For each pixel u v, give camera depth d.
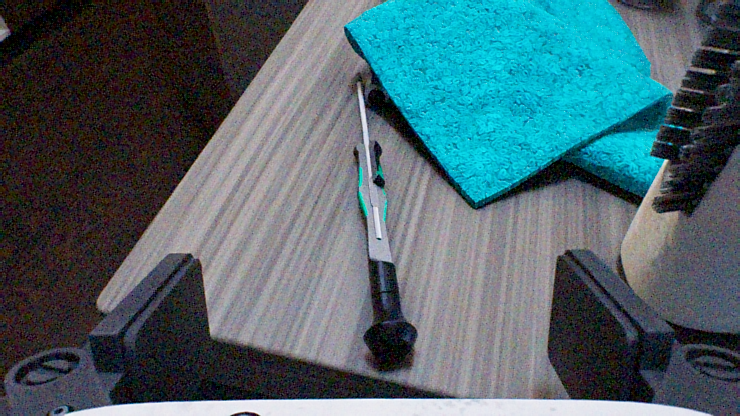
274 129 0.239
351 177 0.217
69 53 2.029
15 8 1.915
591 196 0.207
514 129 0.212
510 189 0.207
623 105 0.208
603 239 0.192
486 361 0.161
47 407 0.077
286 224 0.200
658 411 0.064
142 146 1.646
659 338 0.089
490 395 0.153
